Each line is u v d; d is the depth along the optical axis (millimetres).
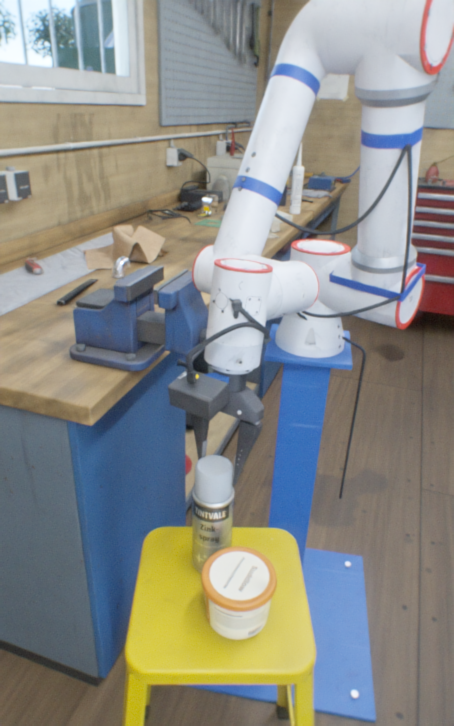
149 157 2337
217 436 2014
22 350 1038
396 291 907
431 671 1390
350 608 1540
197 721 1255
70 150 1798
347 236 4009
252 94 3486
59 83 1684
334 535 1817
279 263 752
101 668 1238
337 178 3649
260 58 3562
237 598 711
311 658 725
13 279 1430
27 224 1660
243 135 3515
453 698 1329
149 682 707
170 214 2322
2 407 957
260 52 3364
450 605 1578
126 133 2119
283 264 749
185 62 2467
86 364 994
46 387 910
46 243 1719
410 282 919
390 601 1582
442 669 1396
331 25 722
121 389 954
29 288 1366
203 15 2560
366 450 2276
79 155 1851
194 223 2191
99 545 1094
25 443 979
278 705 1282
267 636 751
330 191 3133
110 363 978
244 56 3129
